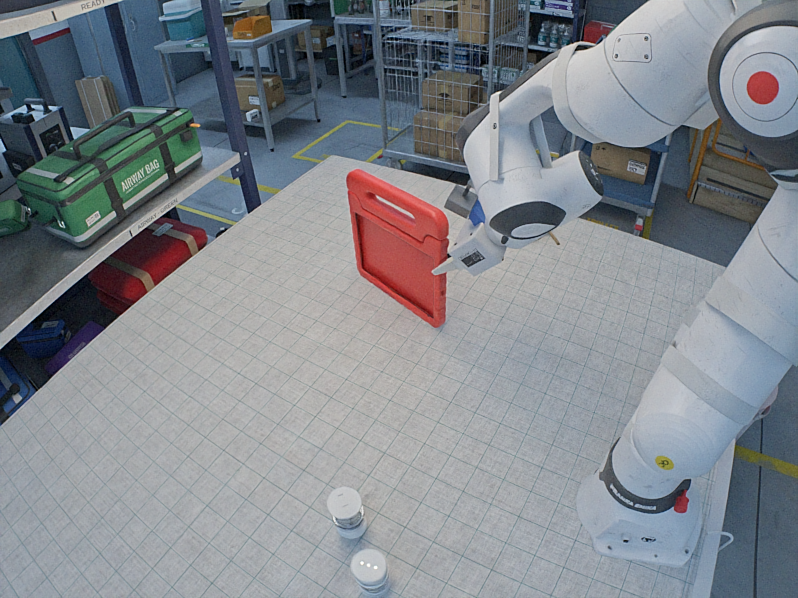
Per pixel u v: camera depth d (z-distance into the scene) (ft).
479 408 2.809
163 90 15.891
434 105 9.334
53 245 3.763
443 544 2.217
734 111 0.841
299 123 12.936
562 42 12.084
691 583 1.883
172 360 3.196
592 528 2.143
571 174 1.966
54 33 12.372
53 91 13.154
